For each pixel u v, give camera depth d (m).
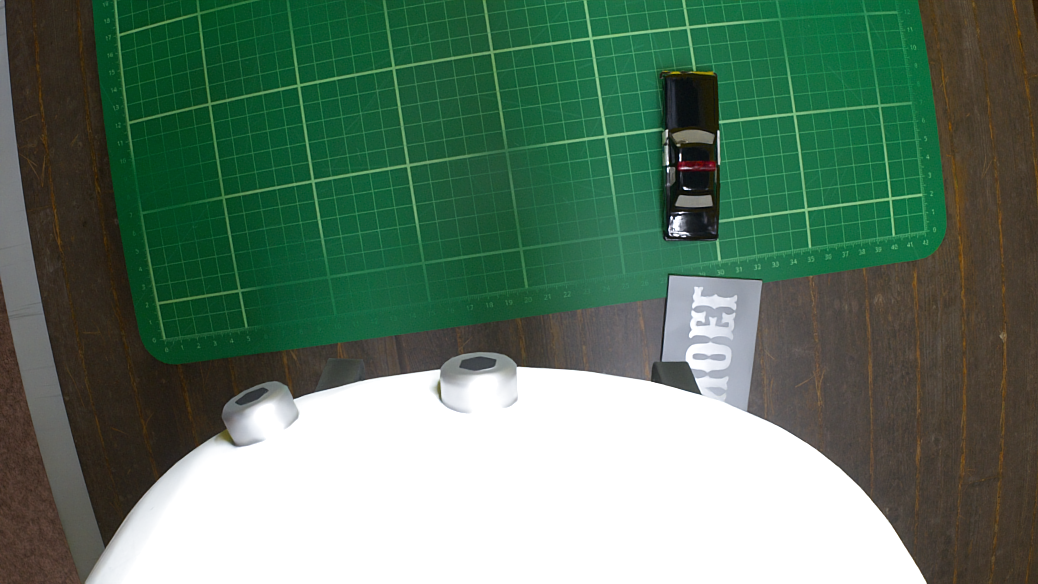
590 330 0.419
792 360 0.419
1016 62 0.390
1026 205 0.402
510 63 0.397
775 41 0.391
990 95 0.393
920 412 0.421
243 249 0.414
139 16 0.397
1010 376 0.417
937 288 0.411
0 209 0.421
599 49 0.395
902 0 0.385
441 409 0.056
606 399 0.058
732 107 0.397
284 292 0.417
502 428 0.053
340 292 0.416
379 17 0.395
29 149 0.412
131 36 0.399
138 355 0.428
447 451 0.051
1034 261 0.406
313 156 0.406
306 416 0.059
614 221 0.407
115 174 0.410
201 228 0.413
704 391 0.420
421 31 0.396
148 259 0.417
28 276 0.426
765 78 0.394
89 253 0.420
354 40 0.397
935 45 0.391
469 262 0.412
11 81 0.406
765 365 0.420
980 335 0.414
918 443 0.424
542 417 0.055
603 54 0.395
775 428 0.064
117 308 0.424
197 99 0.403
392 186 0.408
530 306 0.415
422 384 0.061
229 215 0.412
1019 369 0.416
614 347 0.420
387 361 0.424
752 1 0.388
